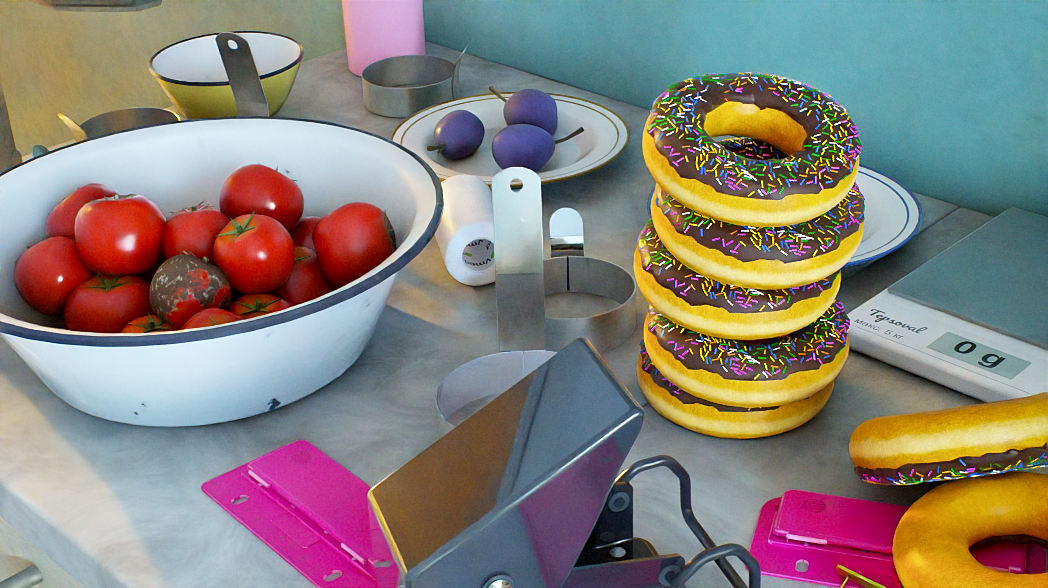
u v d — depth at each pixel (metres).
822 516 0.691
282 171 0.943
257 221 0.822
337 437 0.778
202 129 0.947
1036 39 0.915
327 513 0.707
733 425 0.748
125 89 1.771
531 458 0.573
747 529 0.698
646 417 0.785
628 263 0.939
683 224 0.705
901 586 0.635
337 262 0.835
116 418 0.788
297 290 0.845
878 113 1.018
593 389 0.583
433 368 0.836
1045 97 0.925
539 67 1.243
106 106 1.822
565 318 0.830
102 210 0.830
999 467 0.644
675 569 0.608
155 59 1.164
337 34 1.428
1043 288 0.851
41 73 1.916
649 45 1.146
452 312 0.892
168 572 0.686
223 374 0.755
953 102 0.973
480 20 1.274
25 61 1.936
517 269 0.776
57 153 0.914
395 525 0.586
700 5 1.095
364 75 1.198
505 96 1.149
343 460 0.760
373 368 0.838
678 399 0.756
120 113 1.140
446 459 0.599
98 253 0.830
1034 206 0.959
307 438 0.779
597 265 0.894
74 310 0.832
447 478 0.590
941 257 0.888
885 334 0.817
